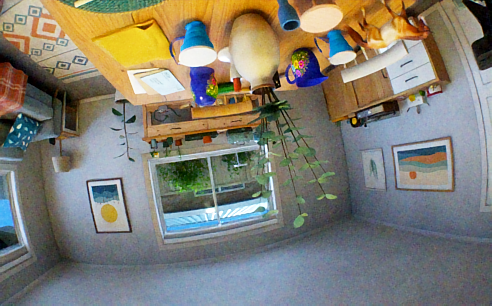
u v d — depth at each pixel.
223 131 2.399
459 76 1.006
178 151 2.340
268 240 2.478
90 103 2.260
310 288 1.375
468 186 0.947
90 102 2.262
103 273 1.754
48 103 1.483
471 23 0.687
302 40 0.571
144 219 2.195
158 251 2.153
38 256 1.272
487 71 0.668
